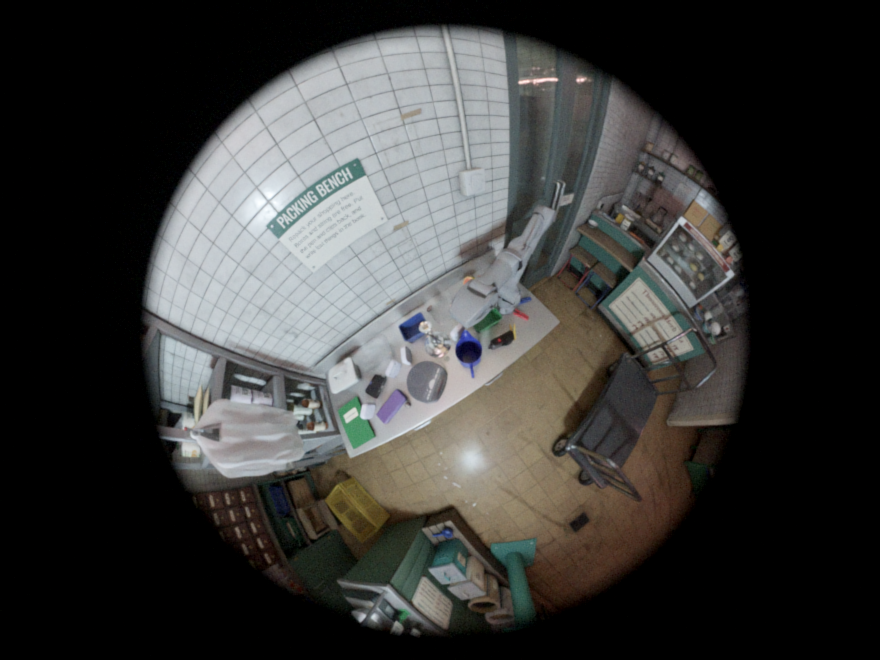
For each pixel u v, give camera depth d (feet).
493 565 1.486
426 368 1.927
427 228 1.657
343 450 4.204
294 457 1.056
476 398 4.353
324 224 0.991
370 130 0.569
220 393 0.622
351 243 1.308
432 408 1.880
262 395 1.313
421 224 1.575
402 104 0.465
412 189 1.191
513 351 1.985
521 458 3.352
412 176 1.078
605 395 2.728
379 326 2.393
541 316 2.099
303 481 3.288
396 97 0.396
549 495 2.605
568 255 4.850
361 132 0.552
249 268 0.738
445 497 3.194
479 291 1.215
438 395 1.869
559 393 3.866
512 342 2.037
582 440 2.475
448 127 0.760
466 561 1.435
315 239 1.035
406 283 2.176
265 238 0.706
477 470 3.447
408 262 1.914
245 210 0.430
